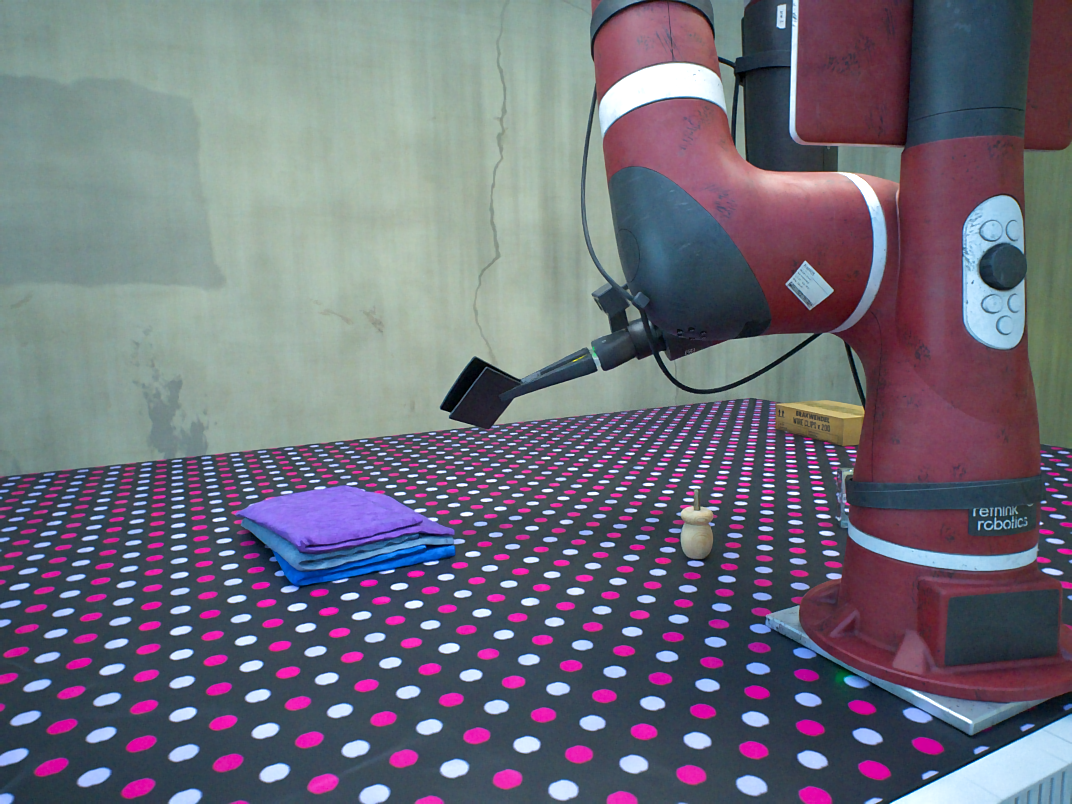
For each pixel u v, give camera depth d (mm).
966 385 524
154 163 1378
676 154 553
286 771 458
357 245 1566
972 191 514
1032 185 2119
